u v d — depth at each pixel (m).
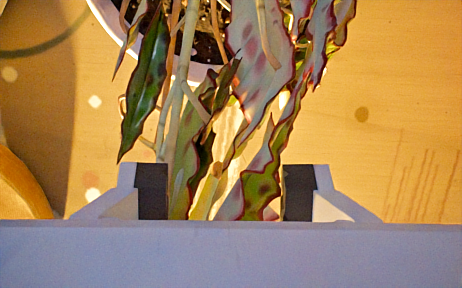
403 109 0.584
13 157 0.593
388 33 0.564
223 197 0.612
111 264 0.221
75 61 0.575
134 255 0.225
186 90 0.313
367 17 0.560
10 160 0.588
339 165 0.601
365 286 0.217
